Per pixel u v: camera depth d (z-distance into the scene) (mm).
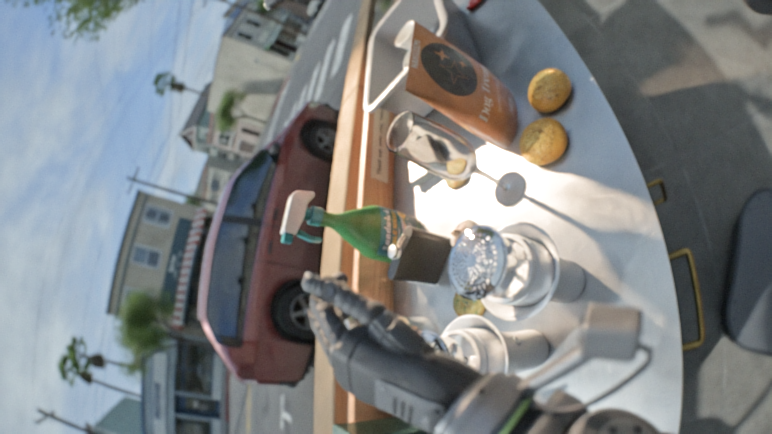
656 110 827
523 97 438
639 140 890
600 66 1076
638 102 902
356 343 150
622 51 970
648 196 247
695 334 554
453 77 376
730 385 352
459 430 109
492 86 418
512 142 441
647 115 863
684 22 650
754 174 434
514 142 437
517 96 450
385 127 776
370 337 153
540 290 223
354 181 760
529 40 446
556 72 355
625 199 272
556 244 339
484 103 397
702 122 642
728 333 355
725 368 399
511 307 253
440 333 466
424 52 368
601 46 1073
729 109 522
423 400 126
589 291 285
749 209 359
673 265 699
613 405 213
